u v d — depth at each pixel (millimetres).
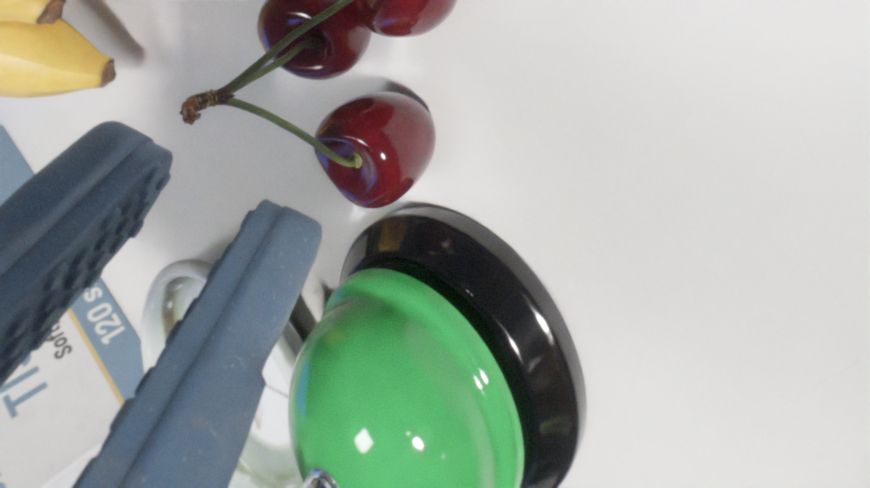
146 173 75
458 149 142
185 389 56
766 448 109
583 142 122
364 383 112
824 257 99
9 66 182
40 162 302
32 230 62
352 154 131
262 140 189
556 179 127
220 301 65
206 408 56
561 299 130
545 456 124
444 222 139
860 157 95
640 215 117
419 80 147
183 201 223
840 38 94
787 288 103
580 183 124
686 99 109
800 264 102
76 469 218
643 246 118
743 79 103
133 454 51
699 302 113
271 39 138
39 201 65
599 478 131
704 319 112
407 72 149
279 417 188
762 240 105
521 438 117
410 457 106
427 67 145
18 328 58
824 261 99
